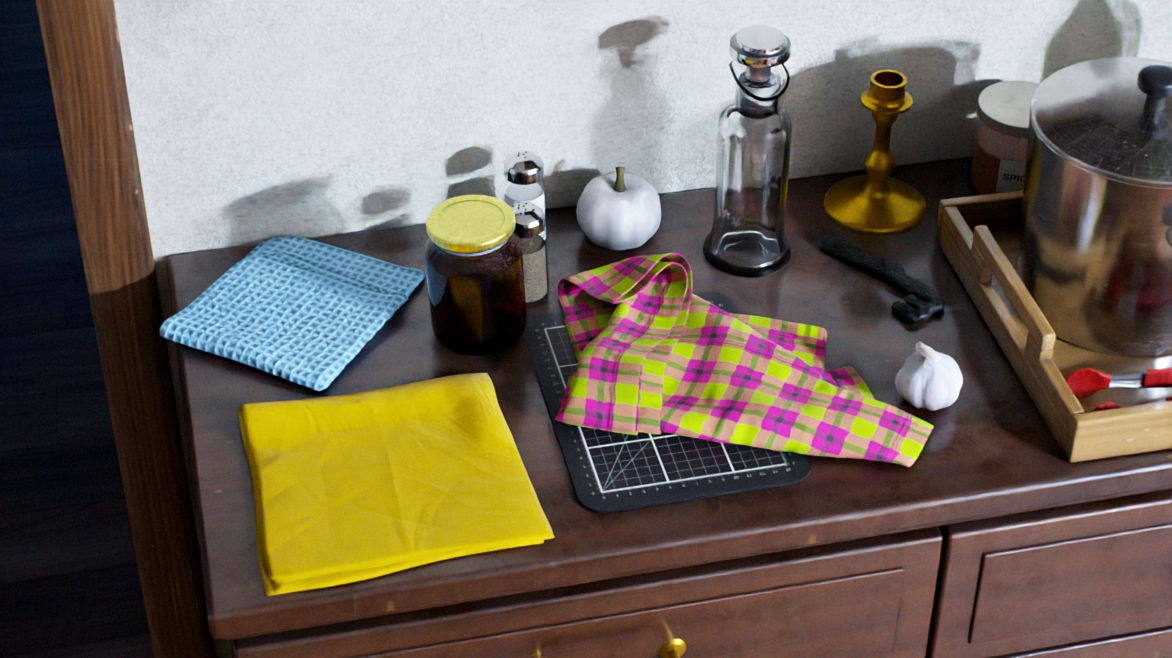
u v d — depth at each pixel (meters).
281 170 1.713
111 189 1.667
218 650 2.030
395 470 1.511
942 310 1.677
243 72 1.650
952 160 1.862
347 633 1.441
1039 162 1.576
